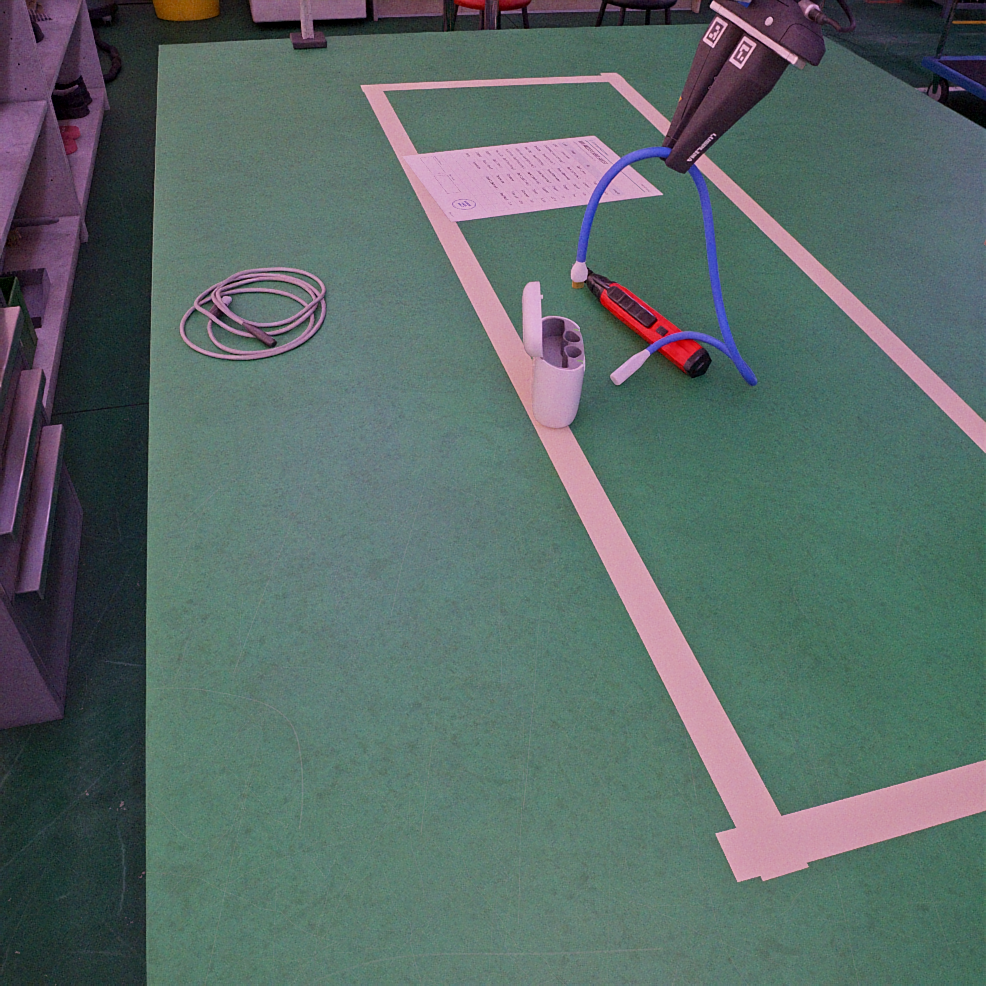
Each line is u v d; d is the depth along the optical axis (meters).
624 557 0.683
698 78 0.645
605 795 0.536
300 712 0.570
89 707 1.464
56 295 2.238
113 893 1.242
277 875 0.492
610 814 0.527
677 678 0.602
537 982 0.456
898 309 0.978
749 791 0.542
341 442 0.769
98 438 1.969
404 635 0.619
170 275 0.966
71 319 2.317
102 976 1.160
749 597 0.658
